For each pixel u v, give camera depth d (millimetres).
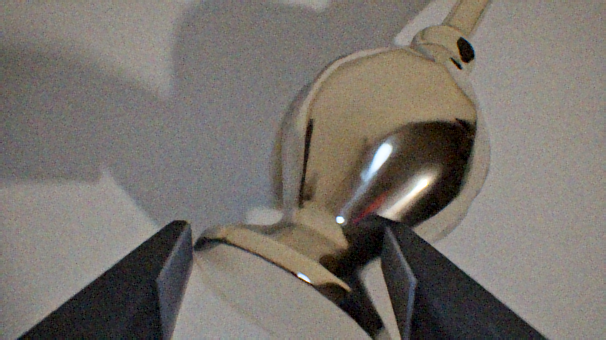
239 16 209
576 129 216
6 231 170
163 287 104
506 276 191
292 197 141
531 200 203
